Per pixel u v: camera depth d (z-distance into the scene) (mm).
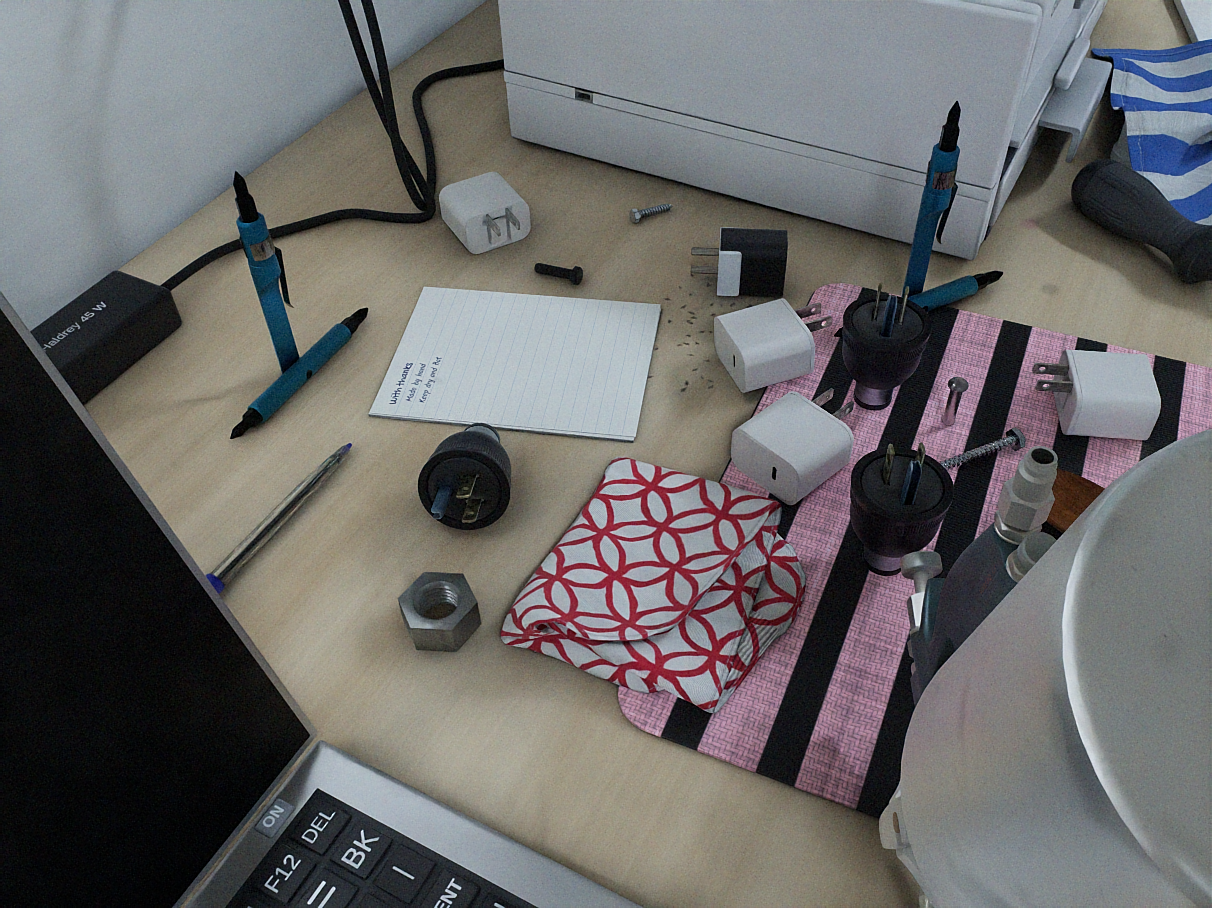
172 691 375
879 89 614
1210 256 622
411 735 453
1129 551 183
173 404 593
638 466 542
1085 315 627
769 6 613
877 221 669
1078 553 184
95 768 354
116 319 601
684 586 487
